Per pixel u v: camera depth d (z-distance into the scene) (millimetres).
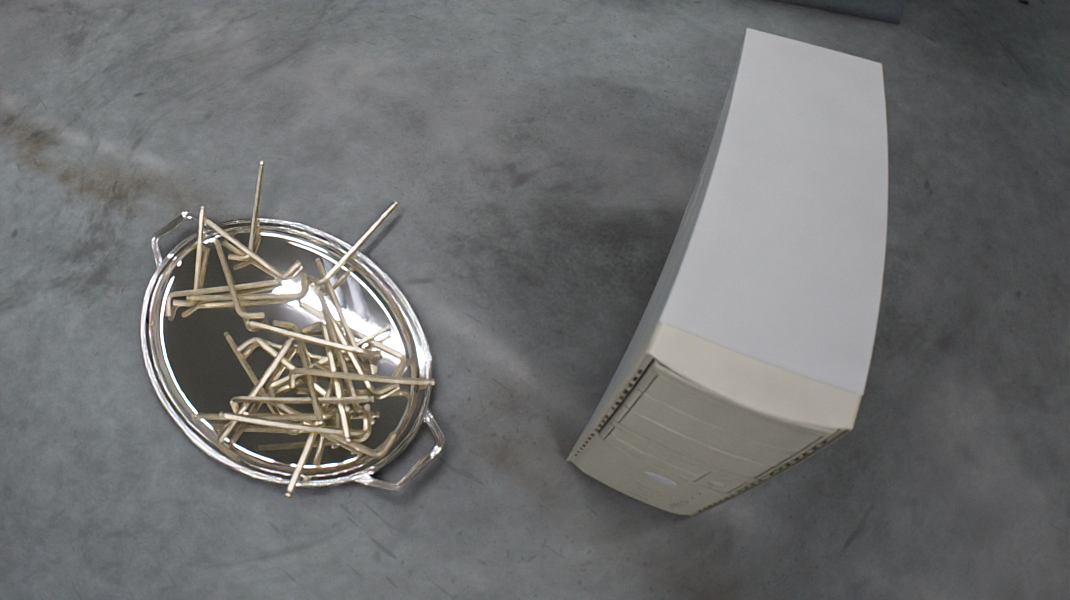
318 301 760
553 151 900
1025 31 601
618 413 350
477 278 733
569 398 541
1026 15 629
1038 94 473
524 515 431
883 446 277
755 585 234
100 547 466
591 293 657
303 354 665
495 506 451
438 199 878
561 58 1103
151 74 1396
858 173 332
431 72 1169
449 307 704
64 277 877
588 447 419
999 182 428
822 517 256
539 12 1261
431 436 550
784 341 255
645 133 871
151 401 656
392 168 962
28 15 1901
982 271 350
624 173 814
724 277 318
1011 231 351
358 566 423
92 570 436
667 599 275
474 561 399
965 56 670
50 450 594
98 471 565
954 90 629
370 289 759
